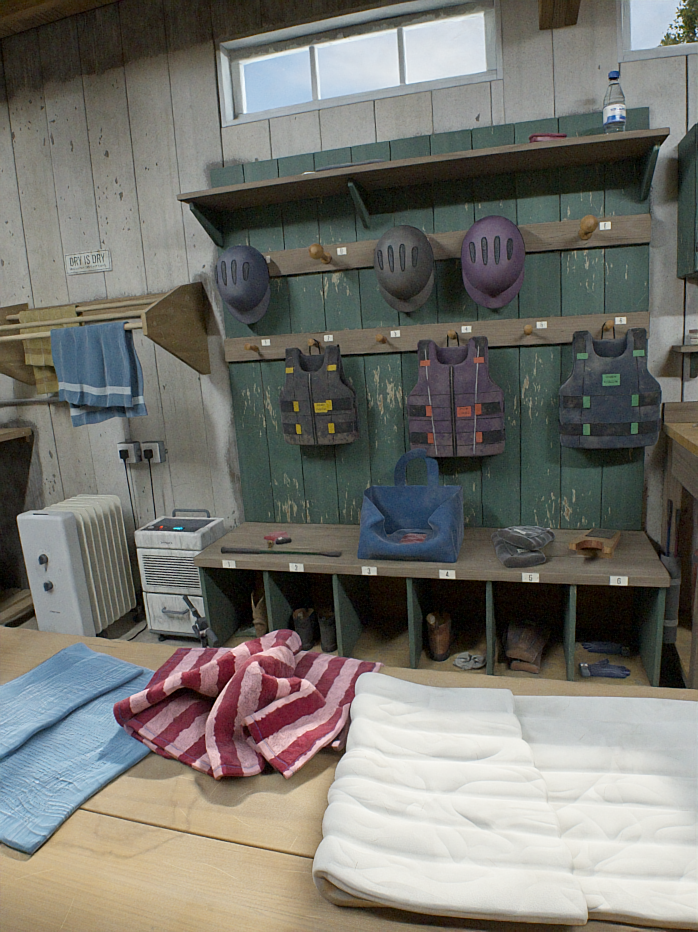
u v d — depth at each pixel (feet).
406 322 7.052
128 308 8.004
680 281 6.219
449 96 6.432
